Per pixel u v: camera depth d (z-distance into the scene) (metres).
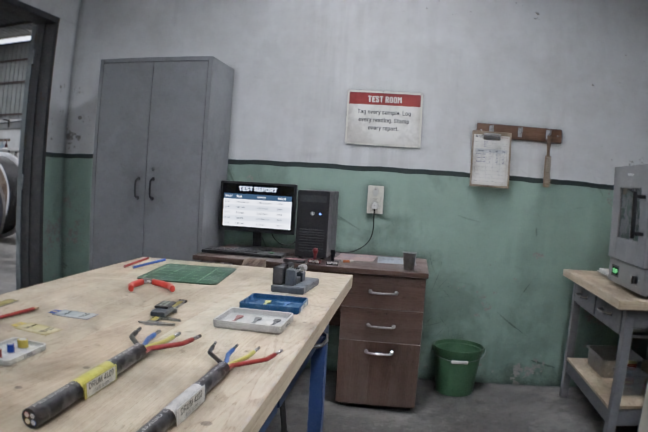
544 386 3.431
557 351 3.419
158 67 3.224
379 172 3.498
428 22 3.397
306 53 3.508
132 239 3.311
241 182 3.414
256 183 3.402
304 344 1.026
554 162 3.351
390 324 2.939
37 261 3.557
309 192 3.143
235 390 0.762
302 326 1.141
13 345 0.793
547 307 3.412
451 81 3.403
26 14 3.181
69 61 3.681
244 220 3.425
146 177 3.275
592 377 2.822
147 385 0.748
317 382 1.783
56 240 3.751
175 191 3.255
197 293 1.388
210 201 3.350
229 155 3.614
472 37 3.367
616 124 3.281
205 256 3.026
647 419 2.096
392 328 2.906
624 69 3.248
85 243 3.793
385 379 2.961
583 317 3.384
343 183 3.531
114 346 0.904
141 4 3.632
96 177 3.319
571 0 3.263
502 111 3.374
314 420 1.792
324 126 3.524
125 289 1.365
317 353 1.776
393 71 3.446
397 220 3.502
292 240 3.595
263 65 3.549
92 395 0.684
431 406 3.072
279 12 3.513
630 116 3.264
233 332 1.059
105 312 1.122
